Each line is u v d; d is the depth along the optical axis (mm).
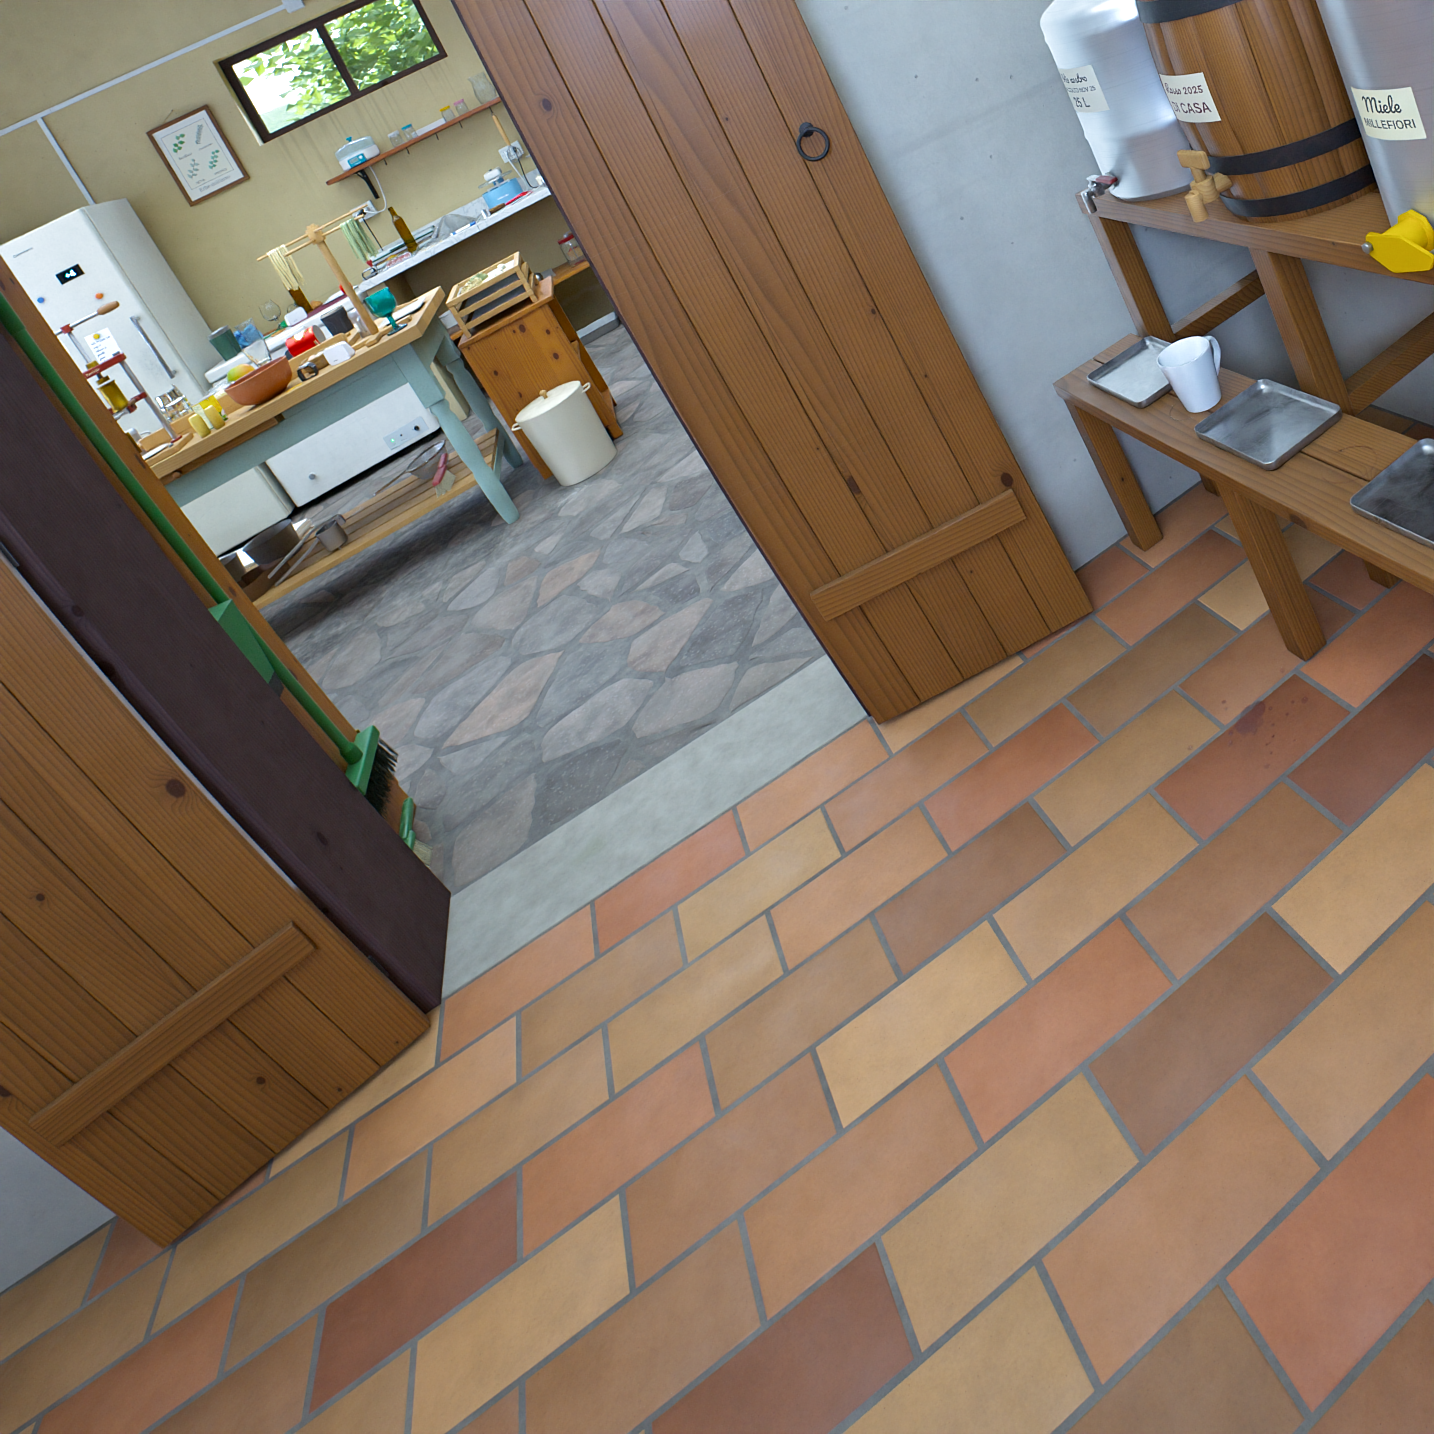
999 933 1370
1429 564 1185
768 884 1593
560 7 1473
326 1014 1397
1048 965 1295
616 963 1527
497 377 3711
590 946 1578
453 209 5530
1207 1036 1130
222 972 1313
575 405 3648
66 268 4091
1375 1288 836
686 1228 1091
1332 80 1383
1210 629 1814
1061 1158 1049
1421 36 1085
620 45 1513
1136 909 1334
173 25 4735
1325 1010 1110
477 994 1548
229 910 1326
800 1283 998
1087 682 1804
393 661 2847
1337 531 1307
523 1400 953
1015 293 2003
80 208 4146
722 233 1616
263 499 4580
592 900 1681
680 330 1621
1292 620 1627
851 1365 908
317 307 5024
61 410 1640
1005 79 1951
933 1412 850
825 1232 1045
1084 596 1950
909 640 1851
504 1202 1185
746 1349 948
